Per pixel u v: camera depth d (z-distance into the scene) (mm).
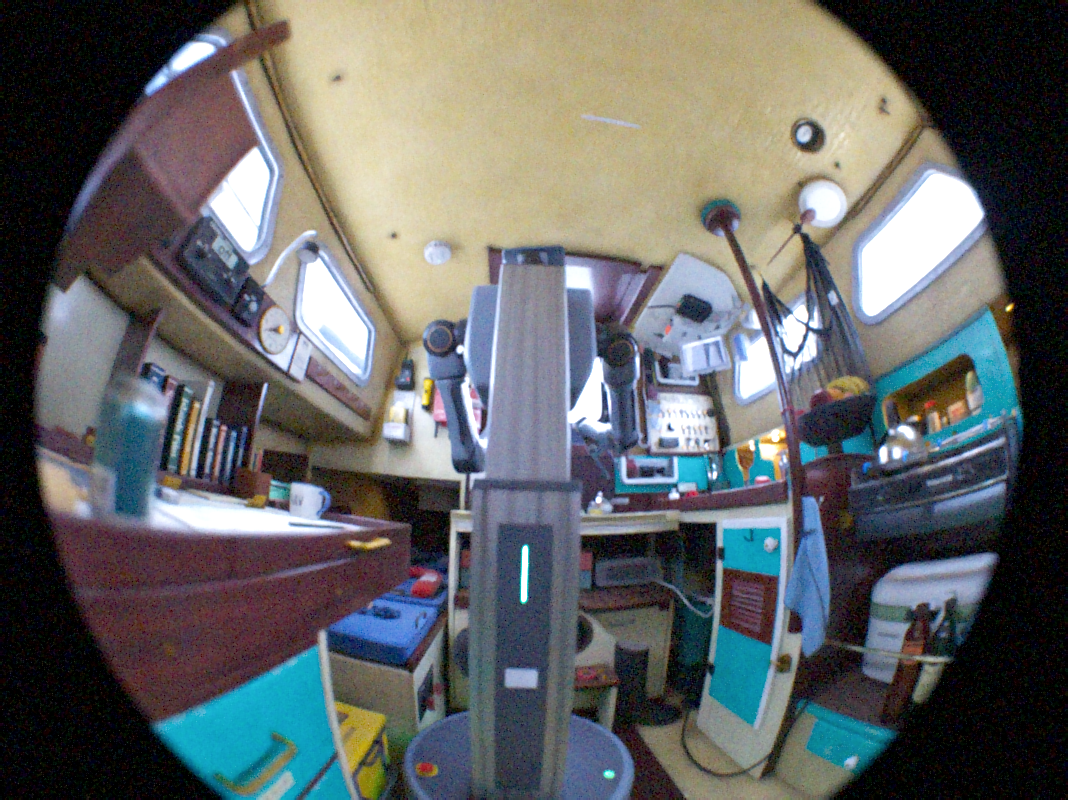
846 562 481
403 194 837
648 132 663
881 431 579
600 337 758
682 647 1015
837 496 539
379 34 328
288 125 446
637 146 717
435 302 1422
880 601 349
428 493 1924
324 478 1571
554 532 442
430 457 1472
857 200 500
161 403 131
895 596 304
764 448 1260
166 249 278
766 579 591
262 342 645
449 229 1034
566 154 776
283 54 255
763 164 619
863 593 446
